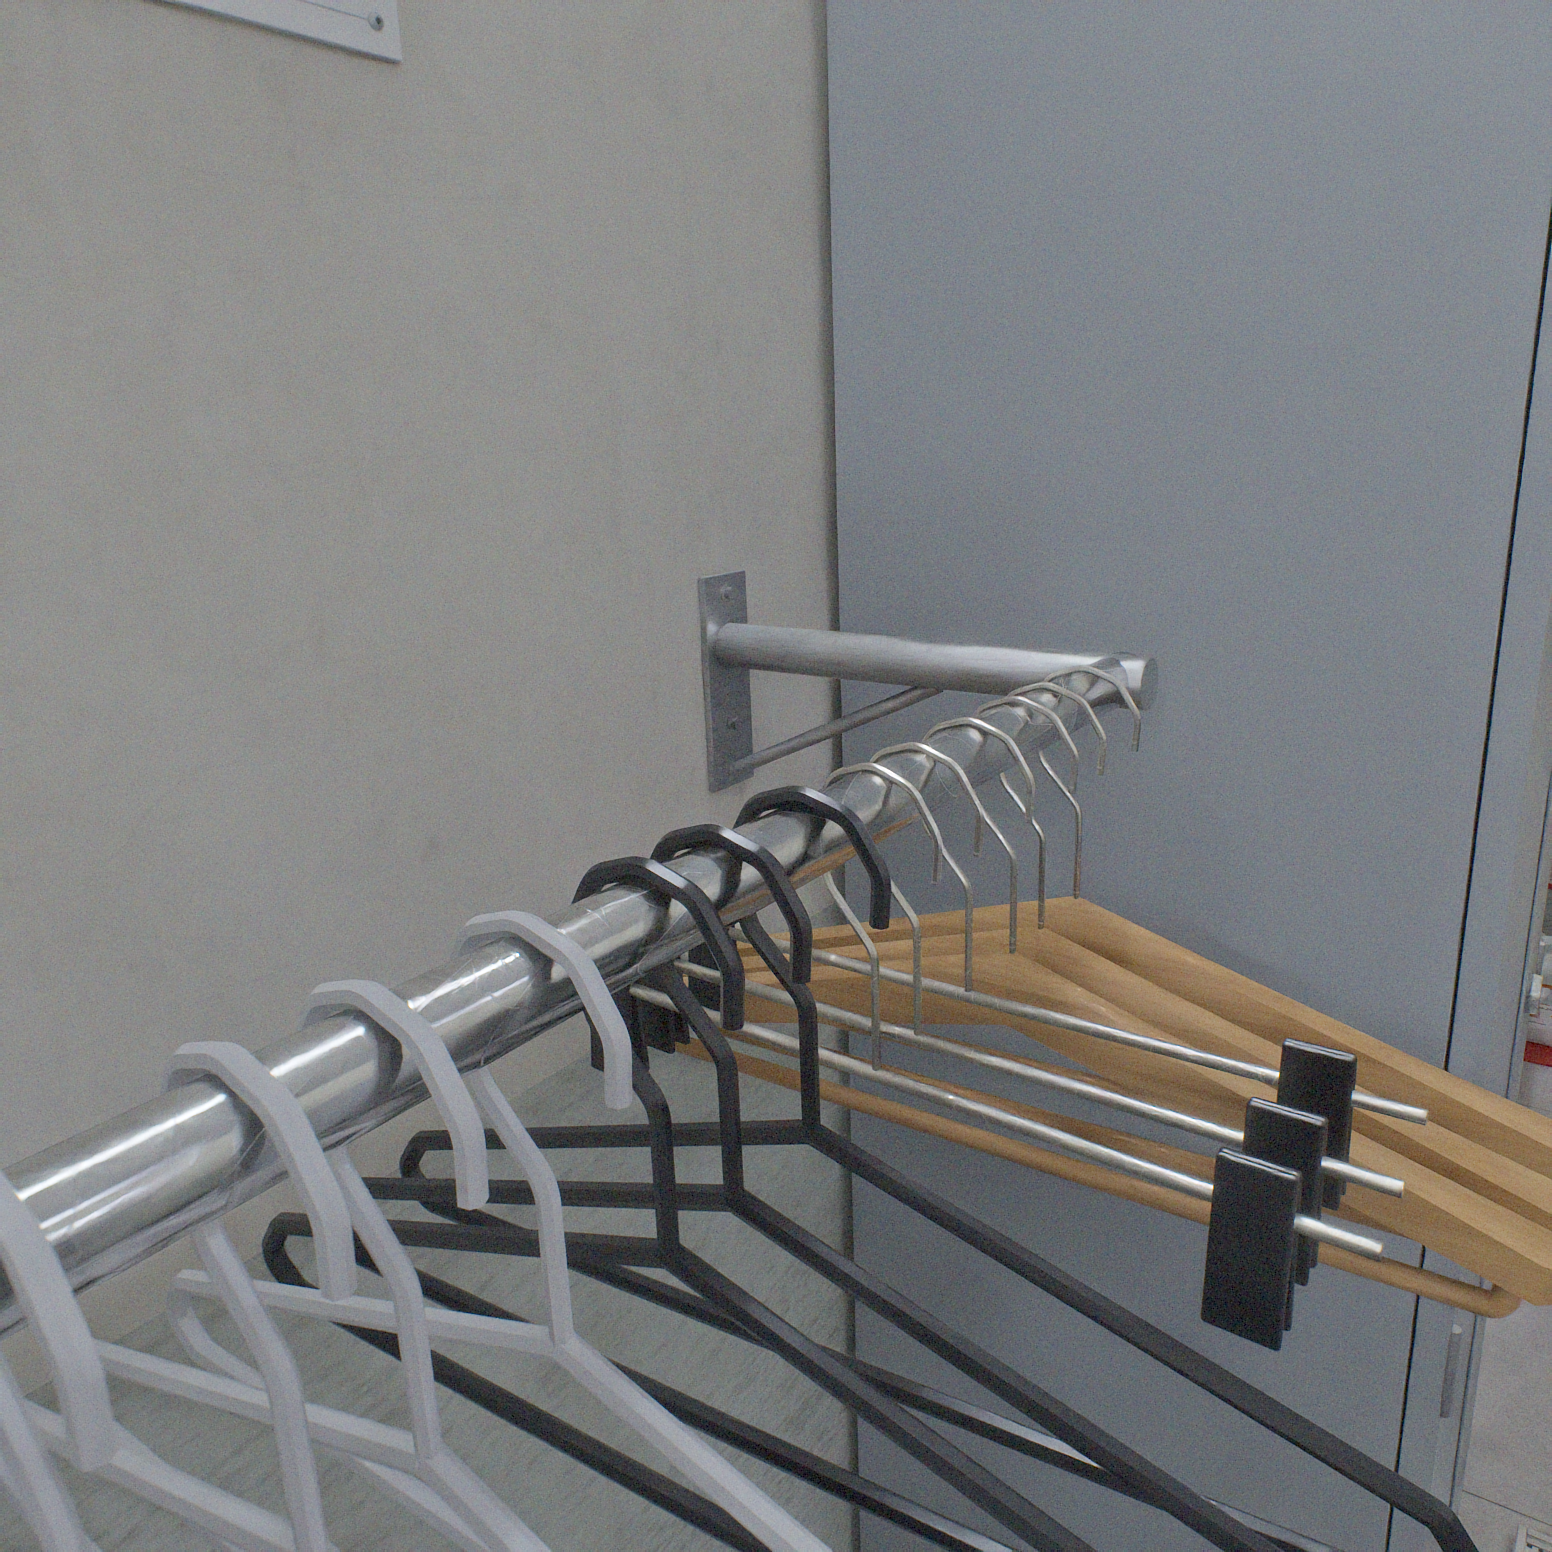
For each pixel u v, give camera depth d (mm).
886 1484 981
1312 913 681
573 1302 689
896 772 414
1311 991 692
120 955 450
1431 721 624
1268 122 600
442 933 576
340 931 528
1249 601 660
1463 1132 515
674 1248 347
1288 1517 783
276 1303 392
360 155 489
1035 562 722
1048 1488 888
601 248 605
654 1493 376
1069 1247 827
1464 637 607
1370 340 598
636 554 654
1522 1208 464
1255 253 617
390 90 496
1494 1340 2057
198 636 459
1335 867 668
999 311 697
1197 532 666
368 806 532
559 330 589
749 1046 805
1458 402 584
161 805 455
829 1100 609
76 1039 440
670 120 633
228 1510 278
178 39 425
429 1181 455
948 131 689
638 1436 757
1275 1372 763
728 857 338
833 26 711
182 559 450
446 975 265
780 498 756
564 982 282
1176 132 624
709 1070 771
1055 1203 824
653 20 614
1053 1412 328
